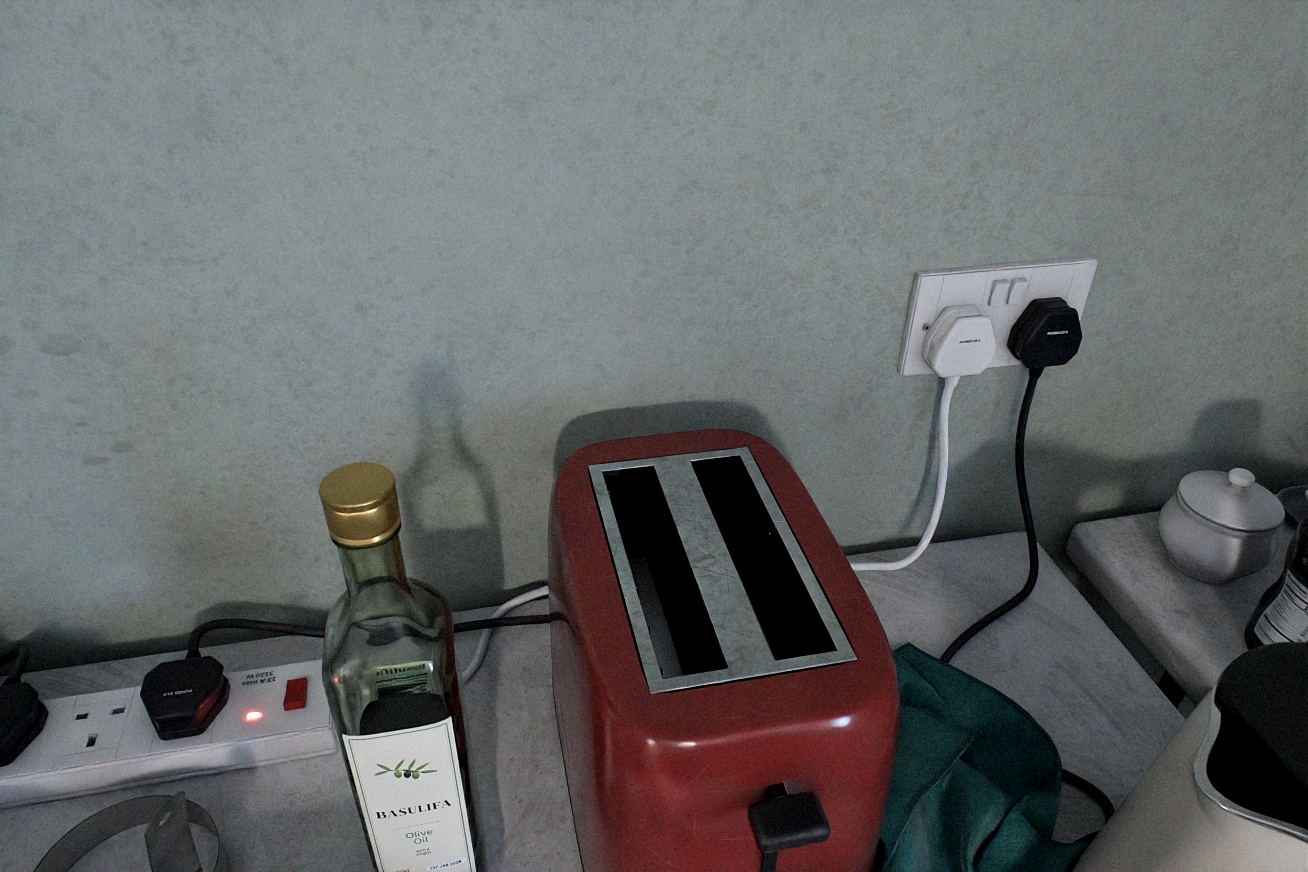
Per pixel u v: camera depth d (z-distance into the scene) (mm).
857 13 574
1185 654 734
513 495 720
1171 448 857
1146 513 868
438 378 650
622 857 468
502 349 648
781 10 563
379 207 575
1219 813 383
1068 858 535
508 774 624
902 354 721
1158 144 673
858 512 813
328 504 394
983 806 561
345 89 533
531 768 628
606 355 669
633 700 438
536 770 627
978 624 736
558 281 629
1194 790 409
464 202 585
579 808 532
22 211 532
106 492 642
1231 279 759
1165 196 700
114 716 619
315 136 544
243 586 712
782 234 647
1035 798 568
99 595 688
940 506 766
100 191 535
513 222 599
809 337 700
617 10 542
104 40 494
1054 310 699
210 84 517
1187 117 666
